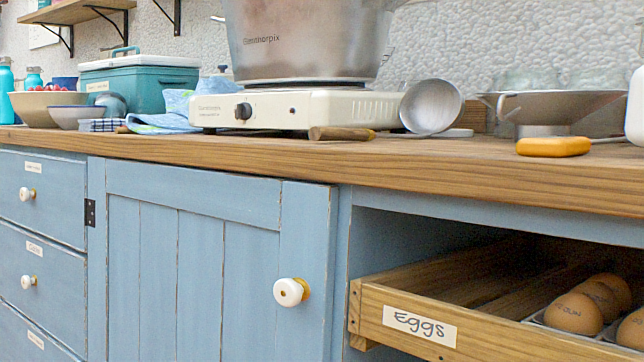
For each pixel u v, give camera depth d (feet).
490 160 1.492
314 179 1.975
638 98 1.380
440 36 3.214
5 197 4.547
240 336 2.381
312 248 2.015
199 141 2.475
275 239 2.183
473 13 3.060
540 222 1.471
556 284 2.315
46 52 7.547
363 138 2.200
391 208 1.818
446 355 1.697
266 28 2.601
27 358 4.368
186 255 2.654
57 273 3.815
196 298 2.612
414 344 1.780
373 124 2.519
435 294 2.195
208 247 2.518
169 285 2.783
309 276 2.034
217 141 2.382
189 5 5.032
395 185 1.720
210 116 2.893
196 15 4.962
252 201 2.249
